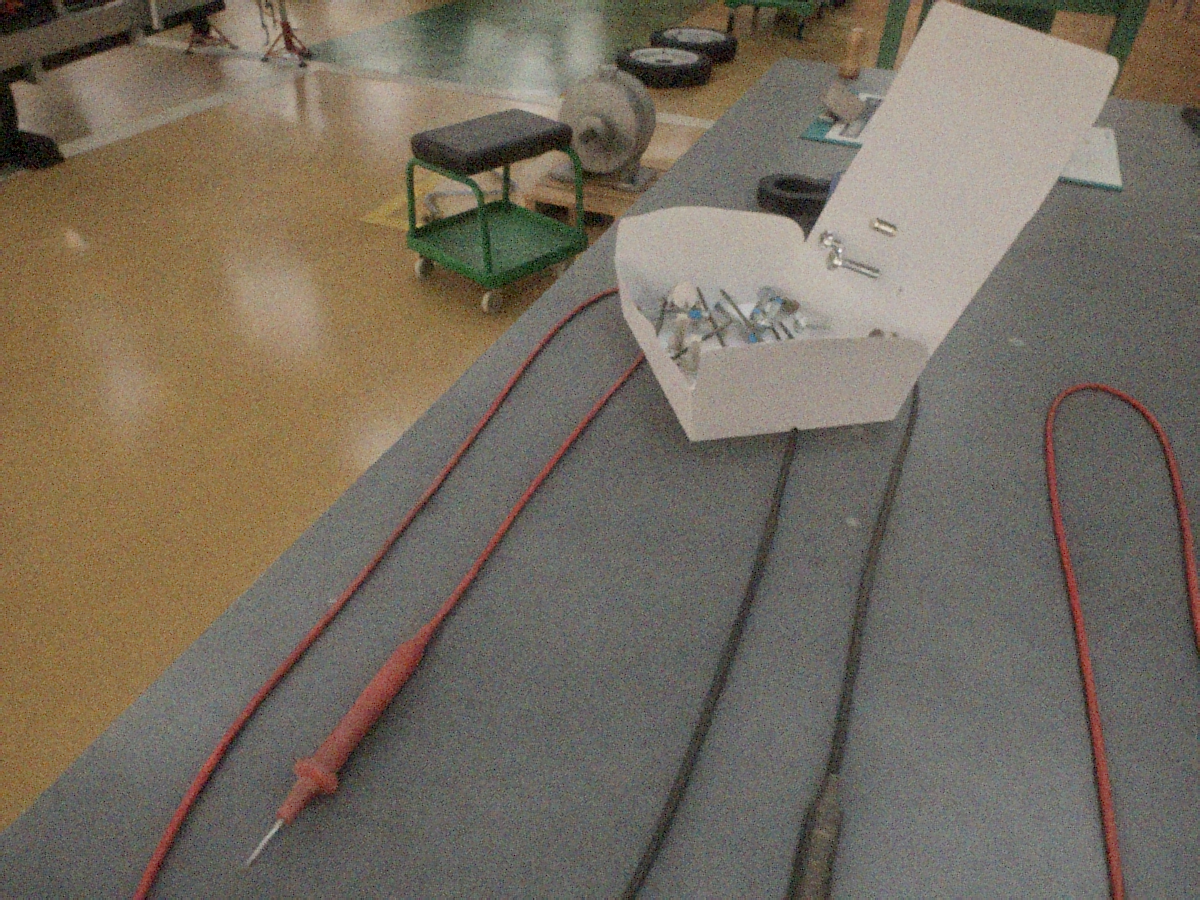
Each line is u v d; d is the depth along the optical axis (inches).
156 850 10.52
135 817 10.98
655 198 29.32
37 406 66.31
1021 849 11.02
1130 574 15.18
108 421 65.03
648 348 20.03
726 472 17.17
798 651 13.53
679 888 10.48
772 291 22.76
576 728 12.26
